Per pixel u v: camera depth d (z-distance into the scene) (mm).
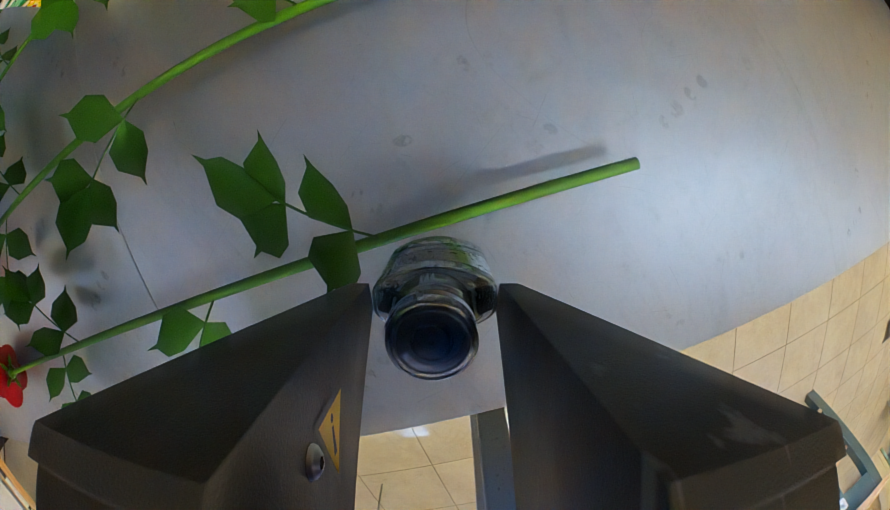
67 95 160
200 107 170
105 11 144
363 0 155
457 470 1449
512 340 94
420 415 230
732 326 212
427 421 232
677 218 189
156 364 223
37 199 183
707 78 163
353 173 183
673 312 207
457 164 182
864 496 624
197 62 146
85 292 206
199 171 181
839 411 1488
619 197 186
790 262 197
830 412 1193
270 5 129
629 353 56
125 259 198
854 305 1227
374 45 163
